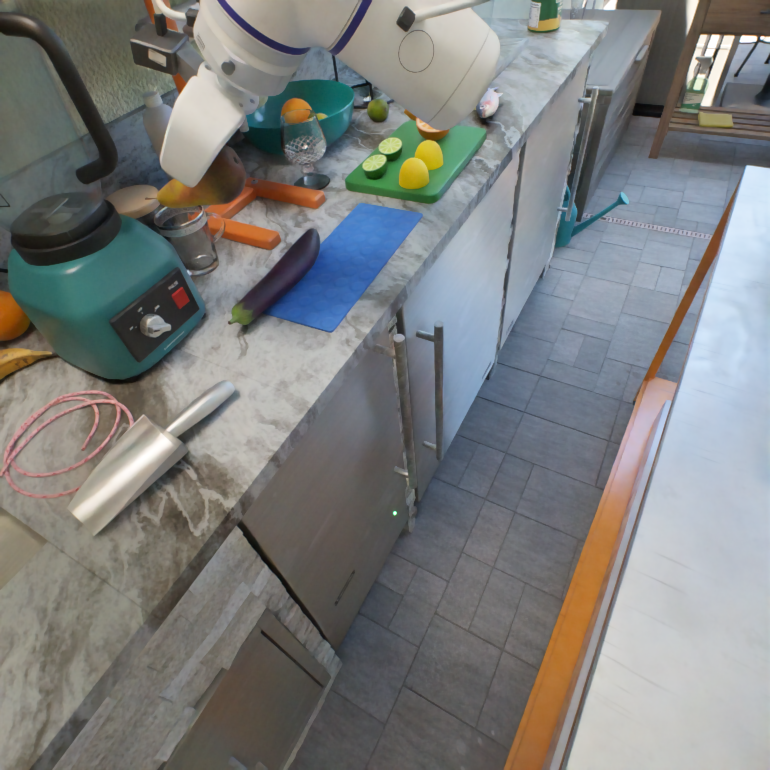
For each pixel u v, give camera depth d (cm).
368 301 72.8
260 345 68.7
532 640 122.8
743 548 53.5
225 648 66.9
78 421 62.6
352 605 114.0
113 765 53.3
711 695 45.3
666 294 200.6
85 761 49.1
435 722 113.6
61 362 70.4
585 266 217.4
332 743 112.9
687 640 48.3
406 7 39.2
